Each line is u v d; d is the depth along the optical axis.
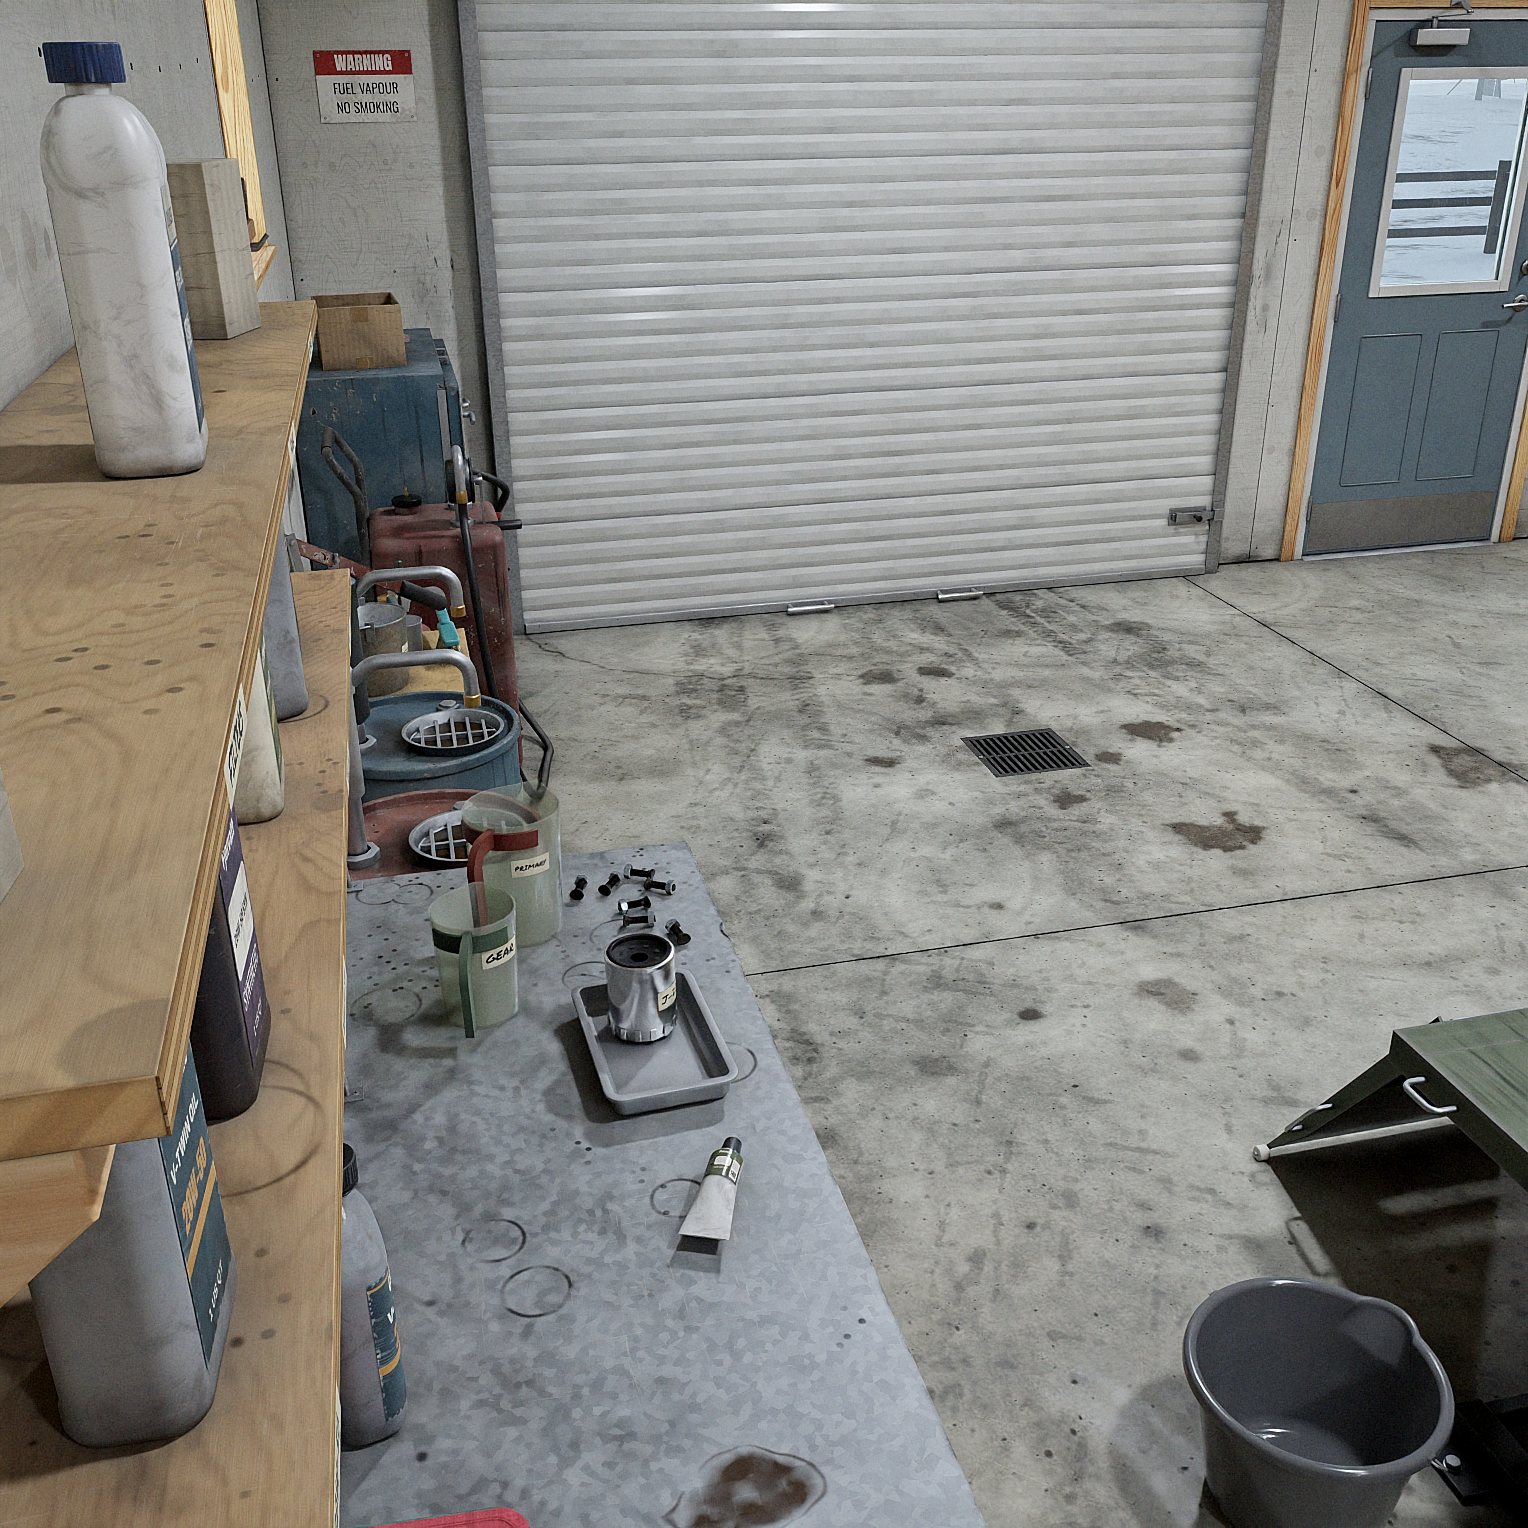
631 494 5.472
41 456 0.942
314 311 1.569
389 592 3.567
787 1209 1.383
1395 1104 2.713
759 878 3.832
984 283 5.478
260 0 4.653
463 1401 1.185
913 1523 1.080
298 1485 0.600
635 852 2.030
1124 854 3.928
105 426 0.868
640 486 5.463
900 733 4.675
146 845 0.454
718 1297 1.284
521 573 5.479
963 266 5.444
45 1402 0.640
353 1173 1.097
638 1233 1.356
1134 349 5.715
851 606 5.815
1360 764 4.425
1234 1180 2.761
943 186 5.317
